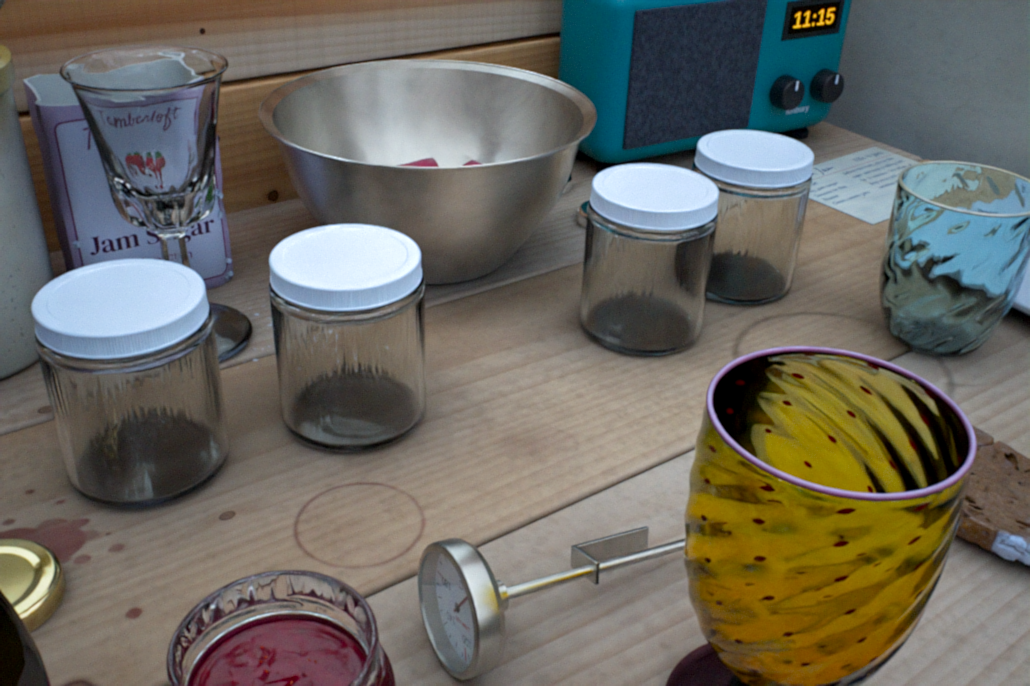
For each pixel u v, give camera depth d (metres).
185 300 0.446
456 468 0.503
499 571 0.443
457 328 0.620
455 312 0.637
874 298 0.674
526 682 0.392
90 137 0.570
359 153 0.739
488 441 0.523
